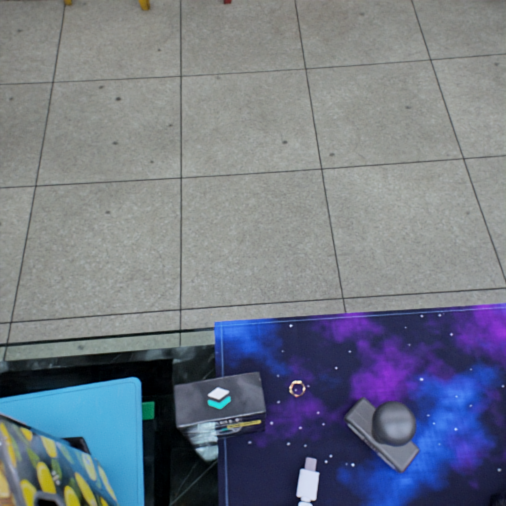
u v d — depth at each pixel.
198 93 1.971
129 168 1.795
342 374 0.427
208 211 1.702
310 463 0.387
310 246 1.630
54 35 2.138
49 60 2.066
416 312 0.453
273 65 2.040
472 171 1.767
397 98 1.941
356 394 0.419
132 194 1.740
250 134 1.866
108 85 1.996
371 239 1.639
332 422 0.408
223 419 0.336
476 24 2.133
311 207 1.704
